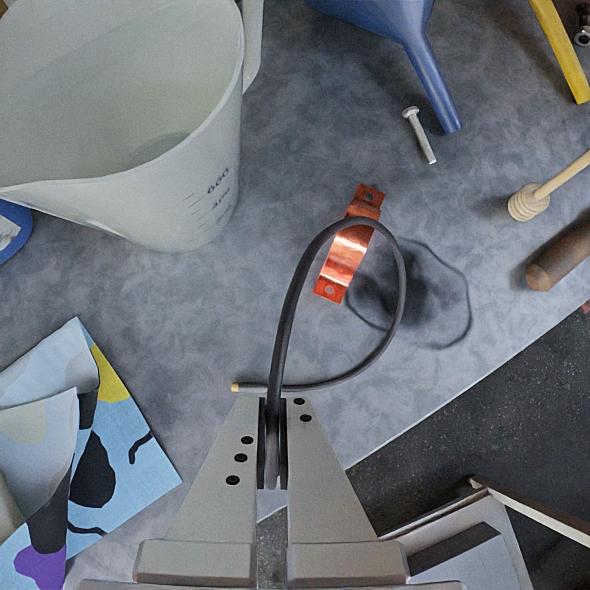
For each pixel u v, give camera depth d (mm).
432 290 328
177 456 303
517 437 1200
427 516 1034
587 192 346
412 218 336
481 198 341
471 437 1195
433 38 362
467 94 355
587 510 1173
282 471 136
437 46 361
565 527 720
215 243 327
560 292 332
